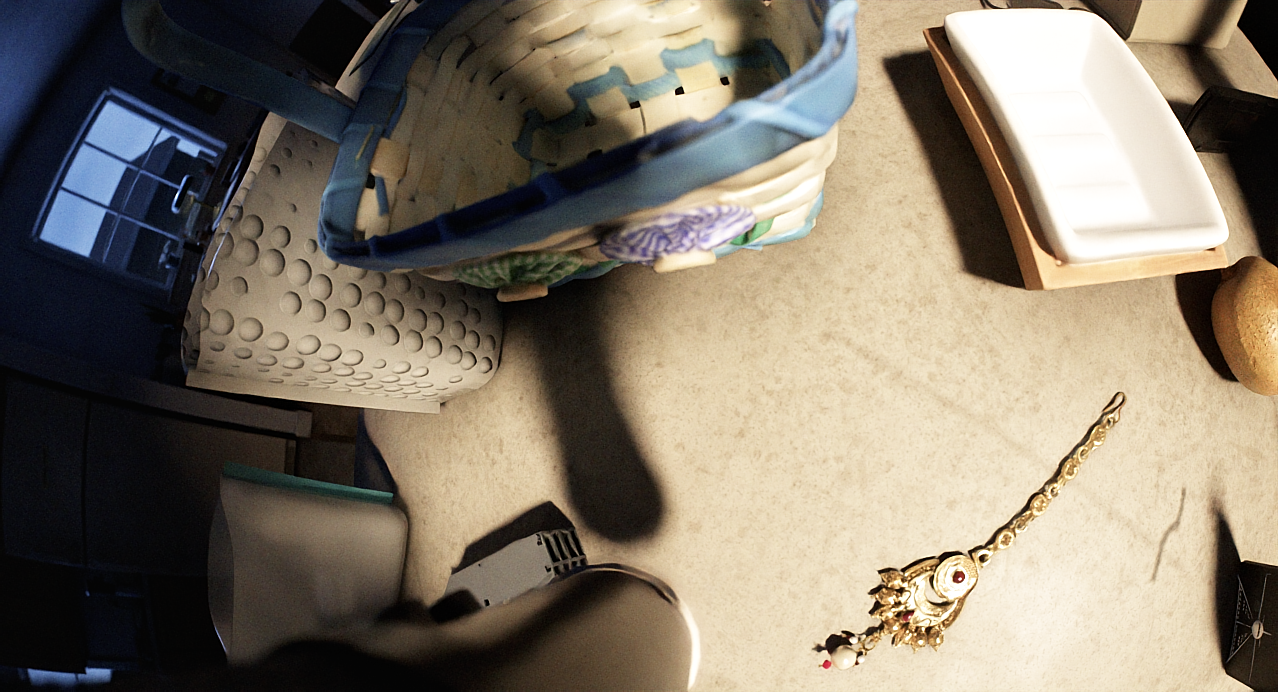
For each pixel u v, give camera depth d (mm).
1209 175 72
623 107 215
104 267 1209
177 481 1209
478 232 90
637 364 193
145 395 1057
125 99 1087
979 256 135
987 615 106
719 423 170
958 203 142
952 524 122
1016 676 92
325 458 1706
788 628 139
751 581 150
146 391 1063
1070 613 89
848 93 69
